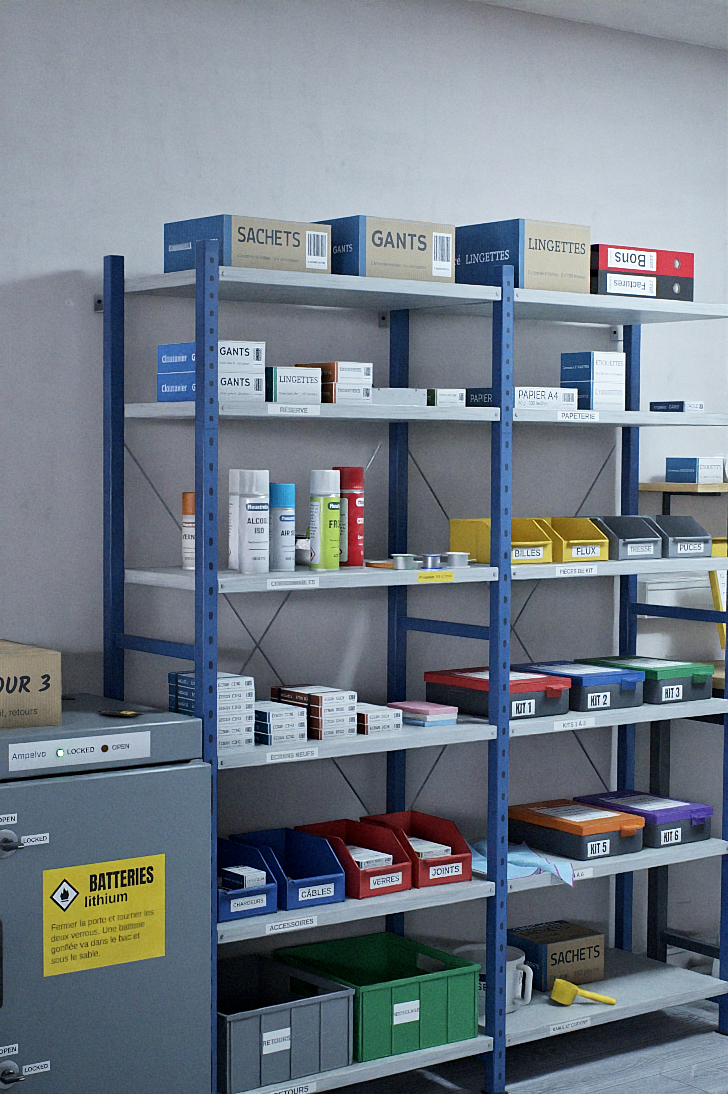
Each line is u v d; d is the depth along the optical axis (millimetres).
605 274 4423
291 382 3946
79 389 4121
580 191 4978
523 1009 4525
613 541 4561
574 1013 4495
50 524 4094
